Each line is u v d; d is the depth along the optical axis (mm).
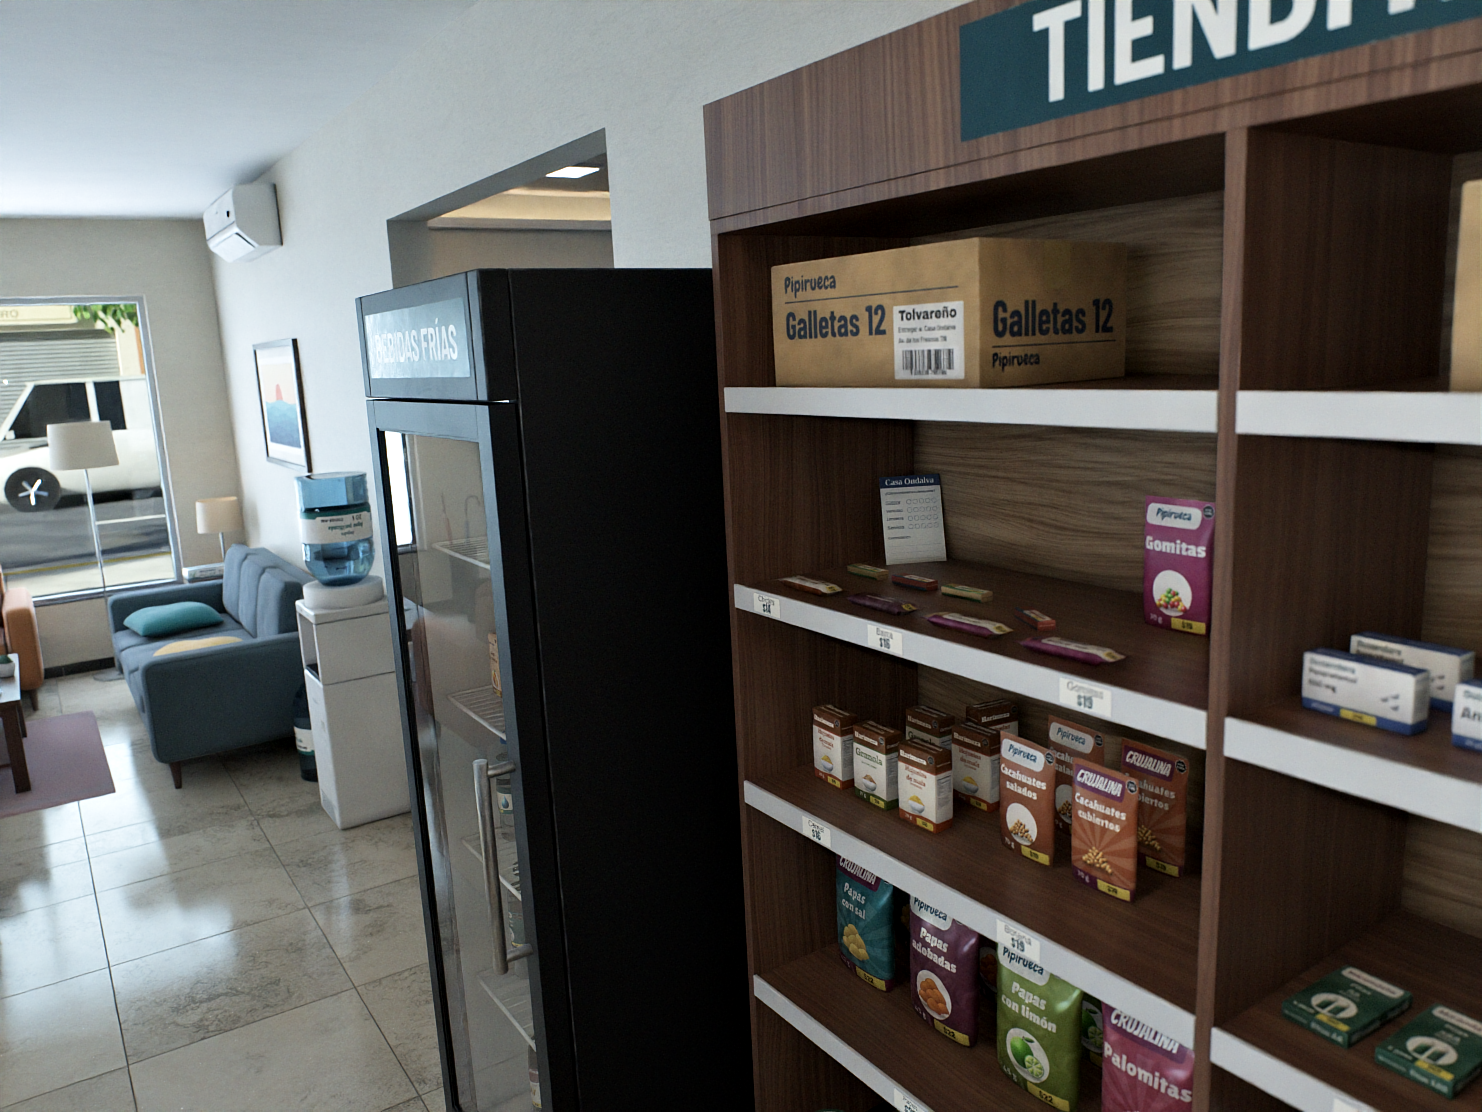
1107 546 1450
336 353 4655
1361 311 984
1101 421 1006
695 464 1709
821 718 1608
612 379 1610
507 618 1568
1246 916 1008
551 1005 1691
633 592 1676
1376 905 1157
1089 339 1277
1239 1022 1011
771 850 1678
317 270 4725
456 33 3085
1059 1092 1354
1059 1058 1343
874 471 1695
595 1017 1737
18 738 4801
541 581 1588
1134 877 1225
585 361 1582
